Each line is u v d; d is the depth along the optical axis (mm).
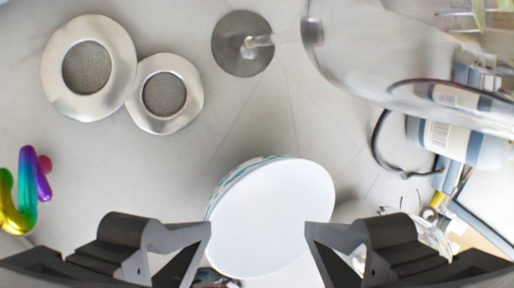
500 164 198
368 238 63
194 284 207
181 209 196
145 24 143
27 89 109
